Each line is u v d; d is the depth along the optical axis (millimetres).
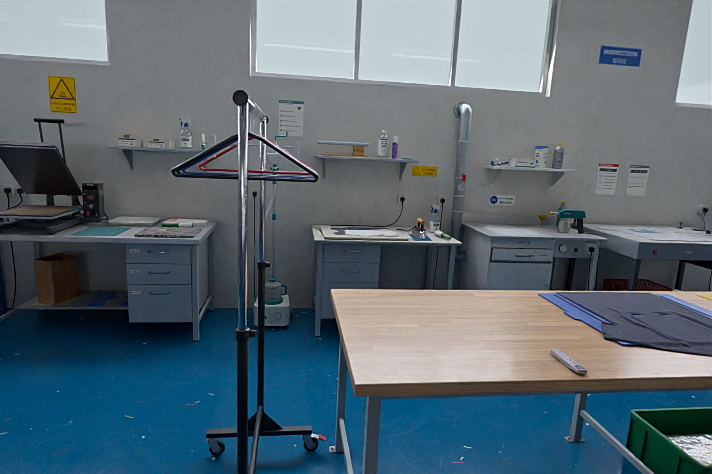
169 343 3374
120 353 3179
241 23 3725
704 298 2321
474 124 4143
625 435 2513
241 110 1160
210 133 3855
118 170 3814
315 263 4100
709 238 3914
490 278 3731
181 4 3640
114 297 3776
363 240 3487
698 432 2396
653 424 2347
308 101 3911
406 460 2220
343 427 2142
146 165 3836
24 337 3354
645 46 4217
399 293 2154
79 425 2364
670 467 2081
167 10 3635
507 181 4289
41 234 3136
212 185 3938
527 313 1964
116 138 3591
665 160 4464
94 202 3517
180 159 3863
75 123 3702
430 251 4225
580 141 4310
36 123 3664
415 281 4358
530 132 4227
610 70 4216
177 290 3333
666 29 4212
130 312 3318
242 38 3747
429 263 4246
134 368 2980
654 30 4199
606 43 4162
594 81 4216
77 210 3476
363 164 4078
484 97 4108
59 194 3509
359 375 1349
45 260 3620
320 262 3508
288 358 3229
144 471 2059
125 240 3169
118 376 2870
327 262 3521
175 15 3649
